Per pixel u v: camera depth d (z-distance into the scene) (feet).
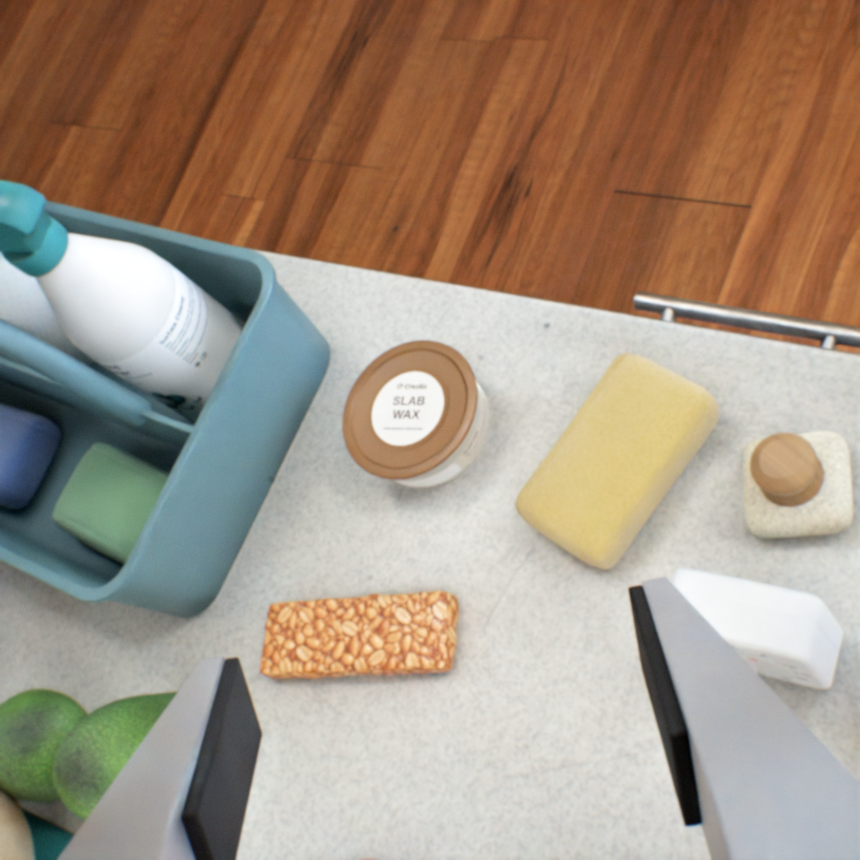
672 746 0.442
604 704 2.091
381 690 2.287
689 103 5.481
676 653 0.477
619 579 2.164
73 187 7.173
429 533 2.369
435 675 2.250
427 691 2.245
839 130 5.099
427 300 2.585
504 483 2.338
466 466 2.370
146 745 0.493
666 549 2.146
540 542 2.258
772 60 5.374
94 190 7.078
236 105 6.814
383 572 2.382
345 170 6.259
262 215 6.400
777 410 2.153
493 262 5.628
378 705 2.278
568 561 2.219
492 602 2.255
